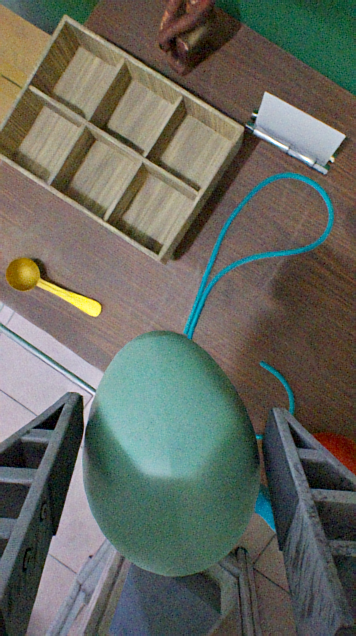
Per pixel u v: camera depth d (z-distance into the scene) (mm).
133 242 409
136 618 1078
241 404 142
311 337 472
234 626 1316
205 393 130
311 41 426
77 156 435
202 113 415
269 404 480
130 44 474
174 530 120
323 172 454
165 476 119
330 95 459
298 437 129
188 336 478
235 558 1262
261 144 467
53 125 451
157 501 119
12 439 115
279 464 122
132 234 449
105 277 488
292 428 131
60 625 1052
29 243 493
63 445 116
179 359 135
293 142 455
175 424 123
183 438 122
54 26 832
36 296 495
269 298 474
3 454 112
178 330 484
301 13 400
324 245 467
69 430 122
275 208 469
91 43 421
